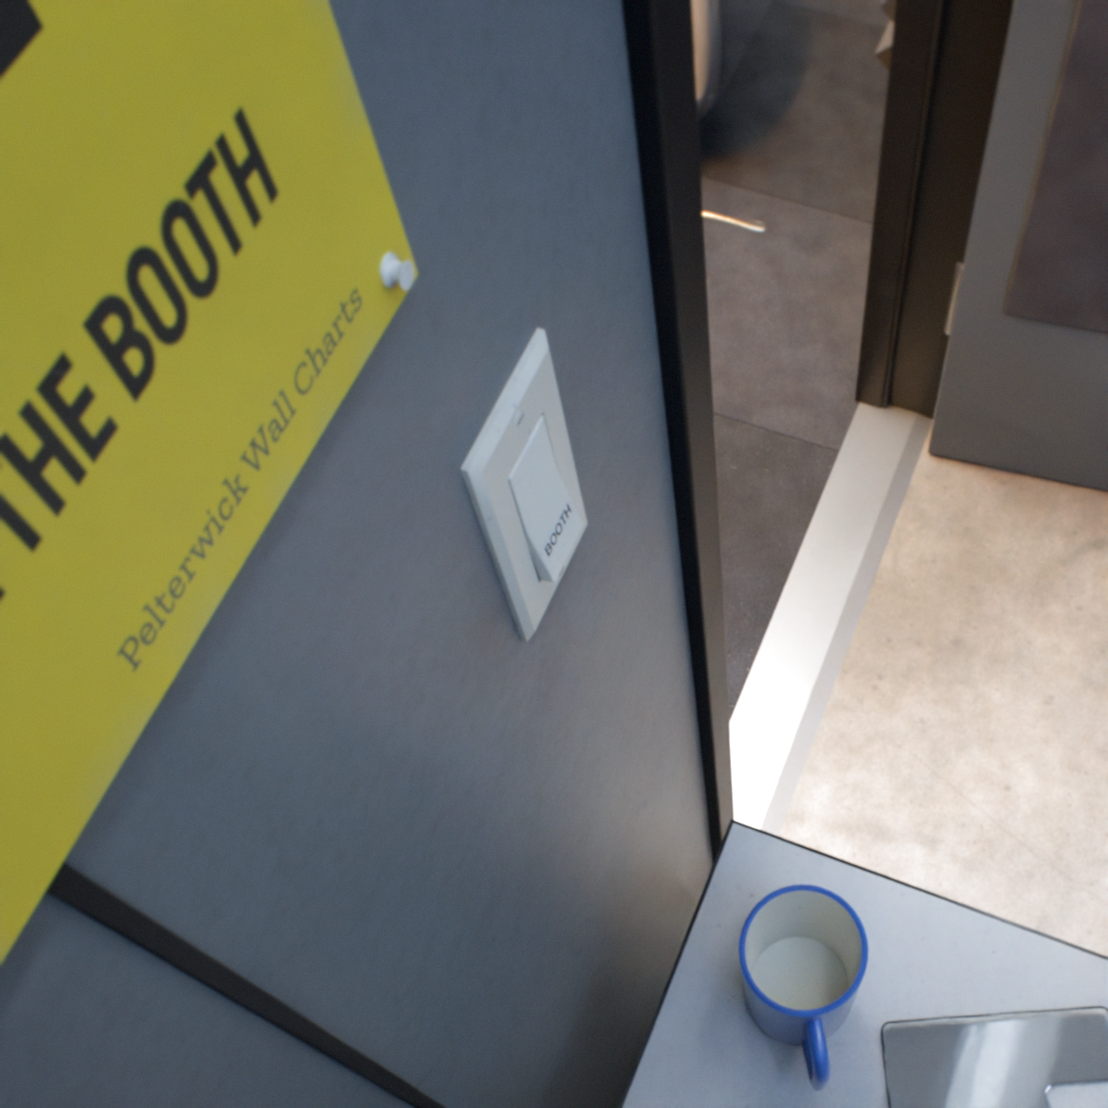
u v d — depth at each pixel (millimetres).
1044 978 785
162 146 239
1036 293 1551
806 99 2211
